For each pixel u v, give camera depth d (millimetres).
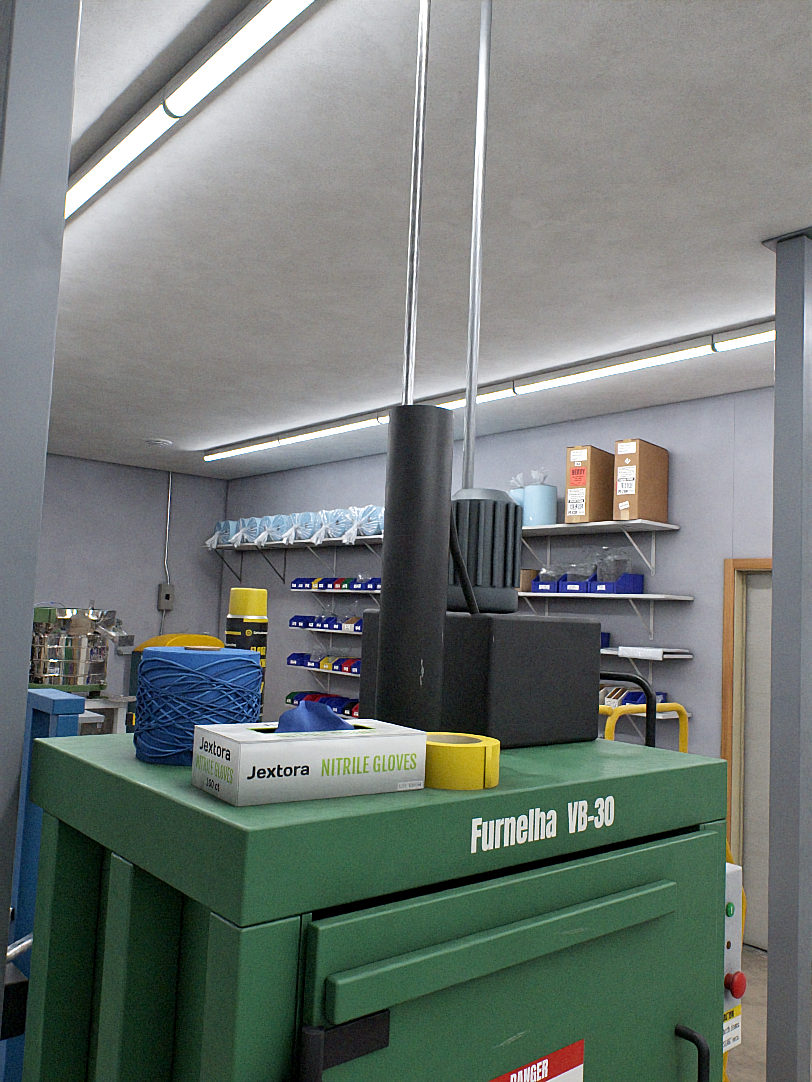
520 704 1377
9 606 1245
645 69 2109
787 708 2828
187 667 1108
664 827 1240
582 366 4556
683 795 1274
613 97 2228
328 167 2646
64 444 7644
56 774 1176
